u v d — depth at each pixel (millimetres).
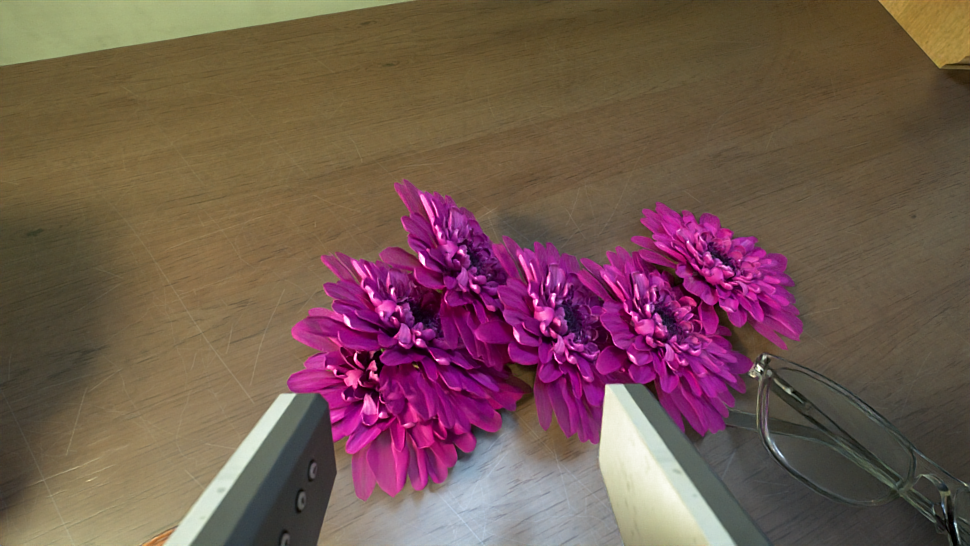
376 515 181
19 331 207
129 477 181
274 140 278
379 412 177
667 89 336
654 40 367
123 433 189
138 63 303
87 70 296
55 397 194
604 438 102
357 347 148
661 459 75
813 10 412
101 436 188
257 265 234
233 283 228
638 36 368
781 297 231
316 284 231
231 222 246
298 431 83
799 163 307
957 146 330
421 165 278
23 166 253
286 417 87
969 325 251
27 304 213
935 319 252
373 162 276
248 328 216
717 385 202
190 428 192
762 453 207
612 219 269
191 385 201
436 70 325
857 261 268
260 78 306
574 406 178
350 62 322
